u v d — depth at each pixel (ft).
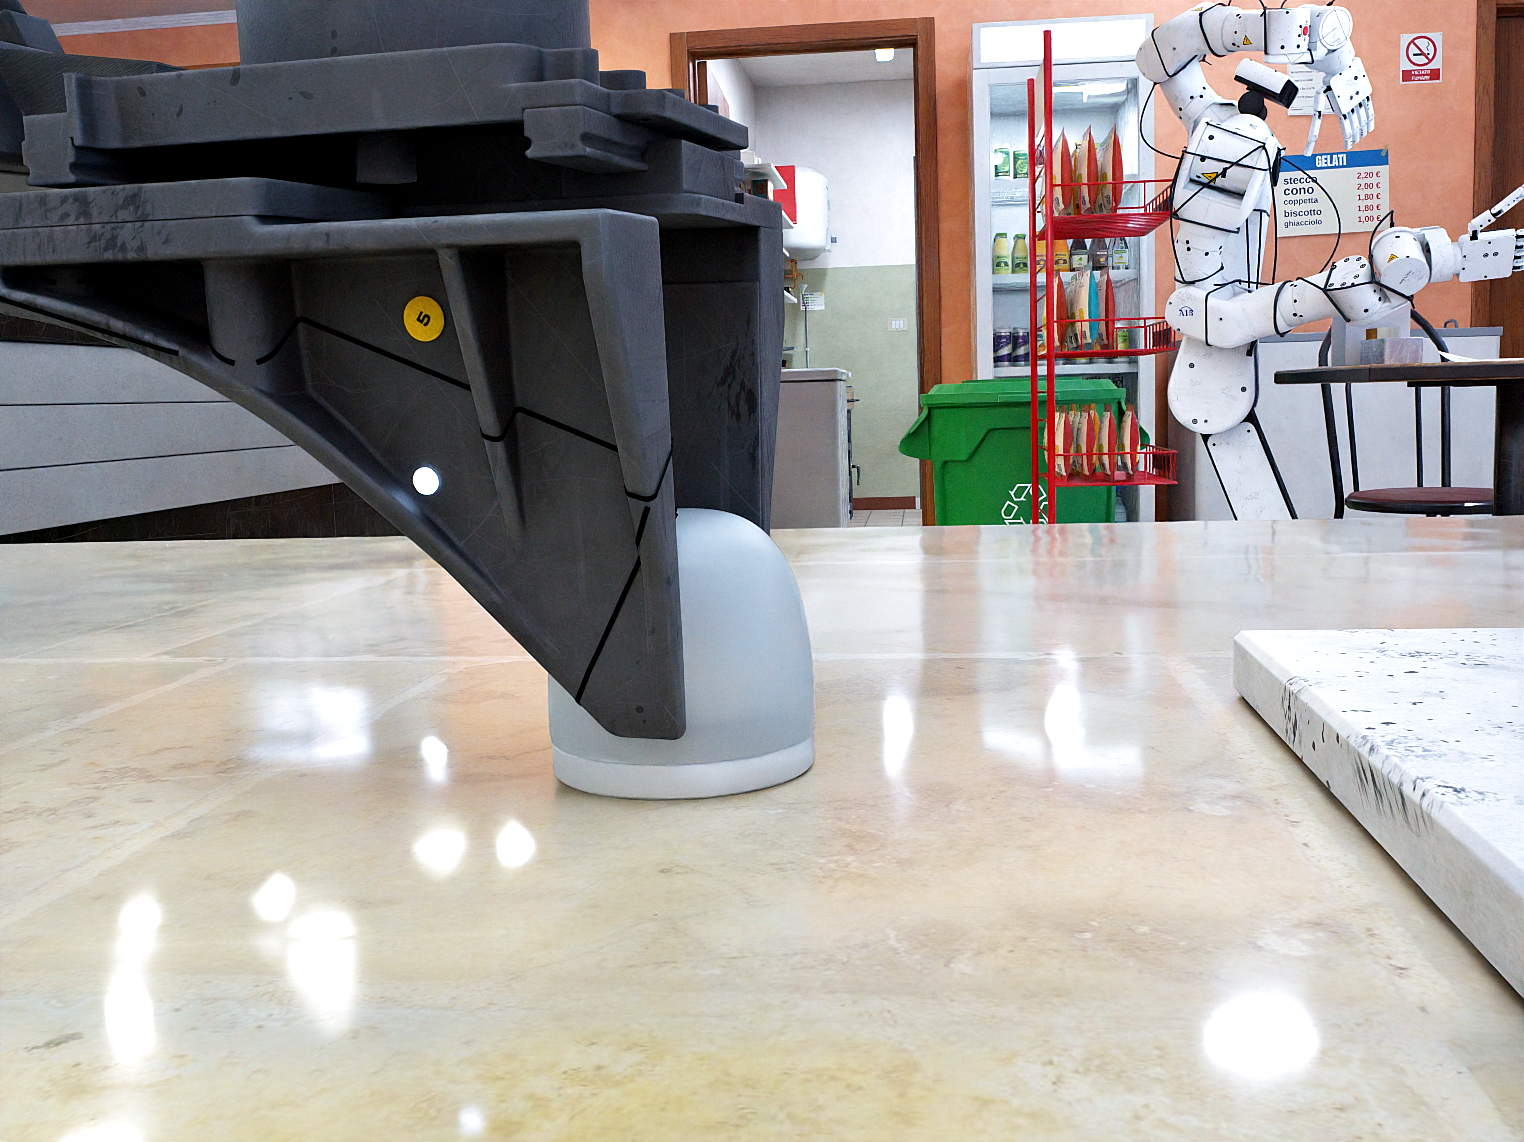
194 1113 0.411
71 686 1.082
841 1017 0.464
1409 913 0.536
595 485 0.674
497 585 0.700
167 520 7.620
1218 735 0.820
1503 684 0.732
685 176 0.699
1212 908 0.549
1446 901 0.517
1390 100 16.906
